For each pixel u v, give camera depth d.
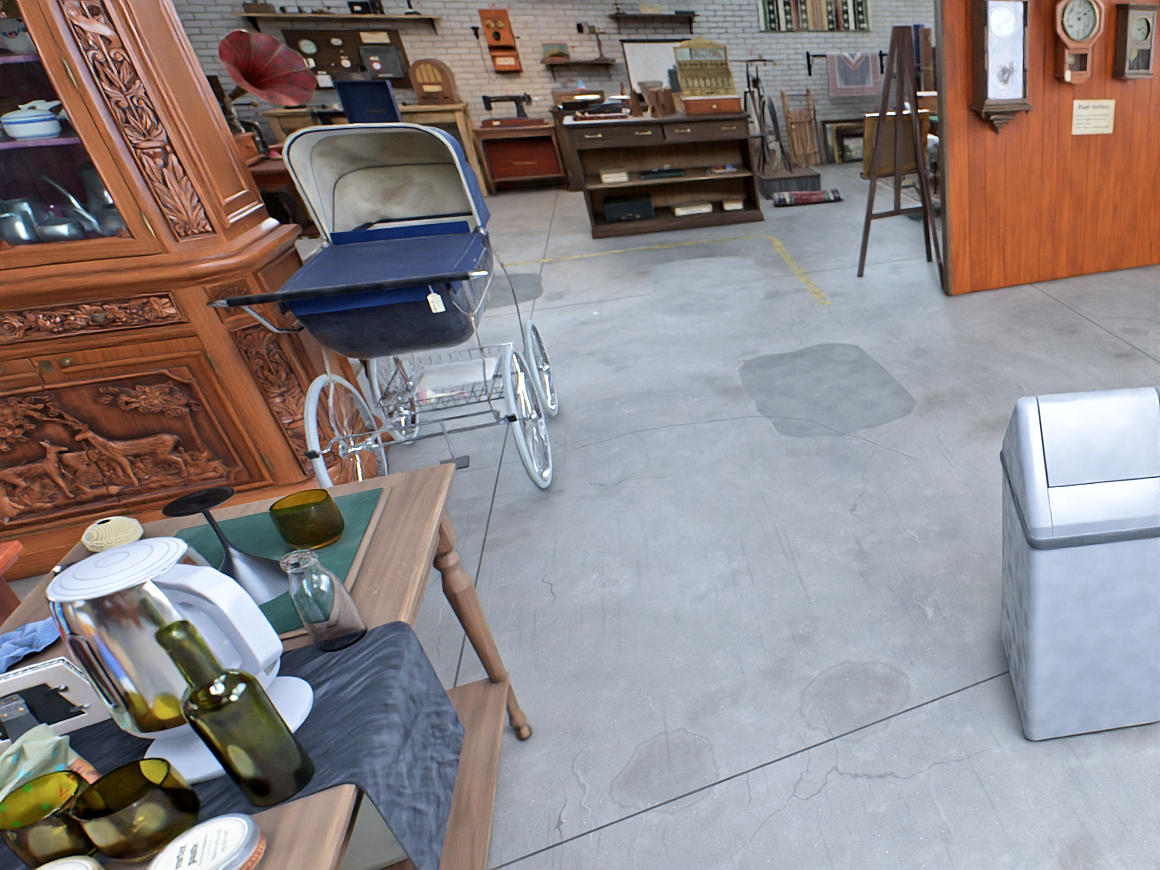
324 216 2.528
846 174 8.322
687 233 5.994
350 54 6.658
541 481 2.575
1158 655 1.701
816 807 1.619
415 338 2.315
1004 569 1.900
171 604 0.796
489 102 7.056
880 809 1.617
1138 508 1.504
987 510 2.623
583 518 2.552
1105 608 1.601
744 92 7.807
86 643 0.762
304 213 5.209
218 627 0.832
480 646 1.605
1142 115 4.727
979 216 4.505
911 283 4.866
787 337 4.029
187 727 0.832
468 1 6.898
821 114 8.778
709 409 3.279
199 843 0.766
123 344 2.160
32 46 1.967
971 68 4.101
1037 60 4.255
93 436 2.188
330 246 2.516
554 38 7.309
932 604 2.197
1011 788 1.666
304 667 1.016
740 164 6.606
